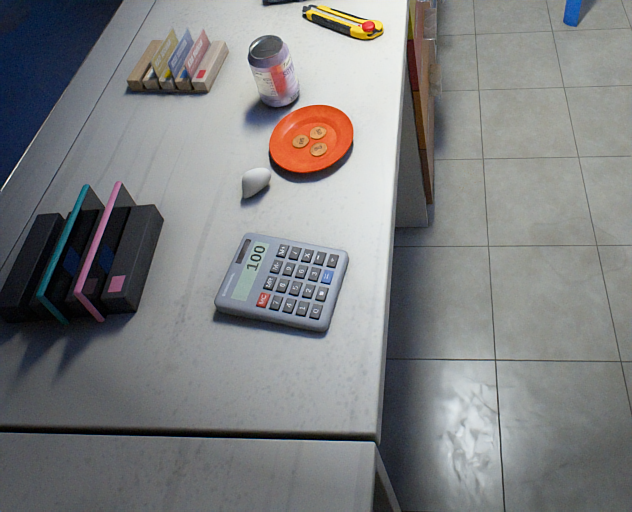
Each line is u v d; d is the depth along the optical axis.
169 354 0.726
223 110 1.023
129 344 0.740
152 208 0.840
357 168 0.907
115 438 0.664
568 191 1.858
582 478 1.317
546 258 1.702
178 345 0.733
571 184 1.875
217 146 0.965
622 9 2.474
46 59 1.170
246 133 0.980
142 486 0.628
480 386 1.472
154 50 1.117
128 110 1.045
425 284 1.678
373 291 0.762
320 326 0.723
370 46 1.111
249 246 0.804
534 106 2.127
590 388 1.447
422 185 1.683
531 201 1.843
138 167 0.948
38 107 1.071
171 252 0.830
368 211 0.849
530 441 1.378
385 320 0.744
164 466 0.639
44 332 0.761
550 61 2.287
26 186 0.940
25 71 1.149
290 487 0.615
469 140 2.041
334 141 0.944
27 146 1.003
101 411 0.686
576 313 1.581
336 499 0.604
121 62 1.143
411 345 1.559
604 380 1.457
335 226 0.836
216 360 0.716
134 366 0.720
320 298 0.745
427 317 1.609
